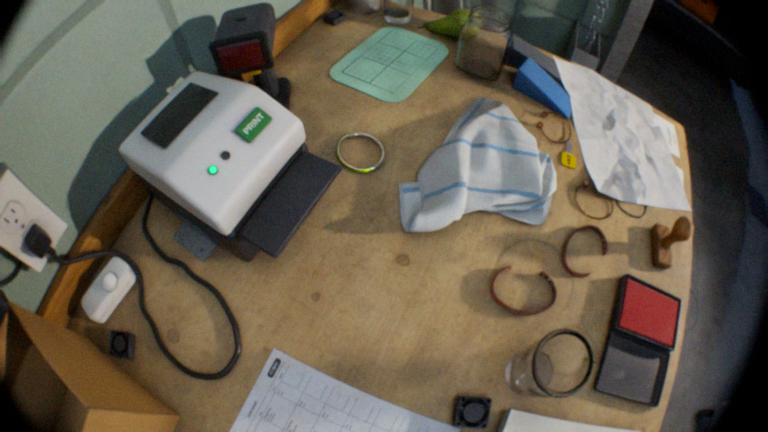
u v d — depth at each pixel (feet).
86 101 0.993
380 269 1.271
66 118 0.934
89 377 0.745
